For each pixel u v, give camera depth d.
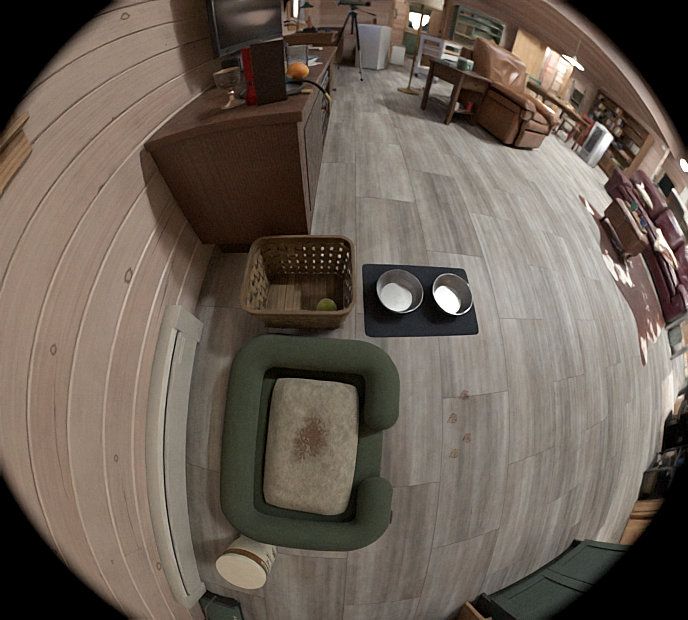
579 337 0.849
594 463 0.546
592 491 0.466
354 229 1.033
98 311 0.367
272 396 0.695
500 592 0.286
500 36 1.601
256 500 0.568
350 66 2.637
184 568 0.316
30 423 0.109
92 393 0.320
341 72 2.372
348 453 0.616
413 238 1.026
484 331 0.857
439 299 0.898
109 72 0.152
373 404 0.645
